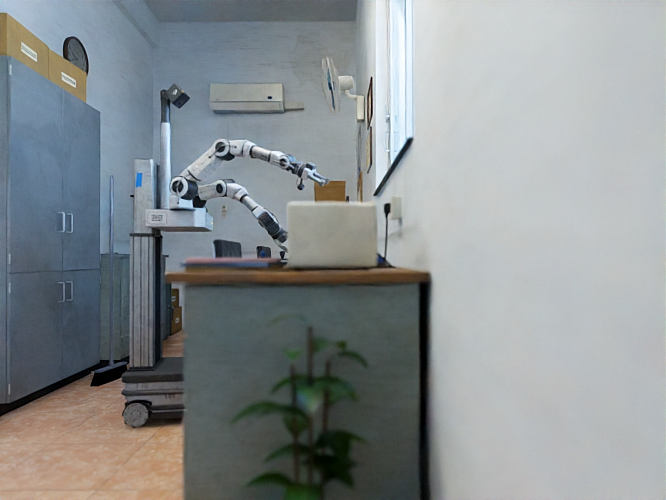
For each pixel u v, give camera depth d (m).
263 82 5.273
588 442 0.459
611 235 0.420
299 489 0.939
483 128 0.778
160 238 2.424
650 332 0.368
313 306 1.213
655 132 0.362
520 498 0.627
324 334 1.212
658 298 0.359
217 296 1.213
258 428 1.210
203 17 5.186
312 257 1.291
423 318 1.309
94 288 3.143
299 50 5.276
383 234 2.369
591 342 0.453
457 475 0.950
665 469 0.352
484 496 0.779
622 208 0.403
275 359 1.212
